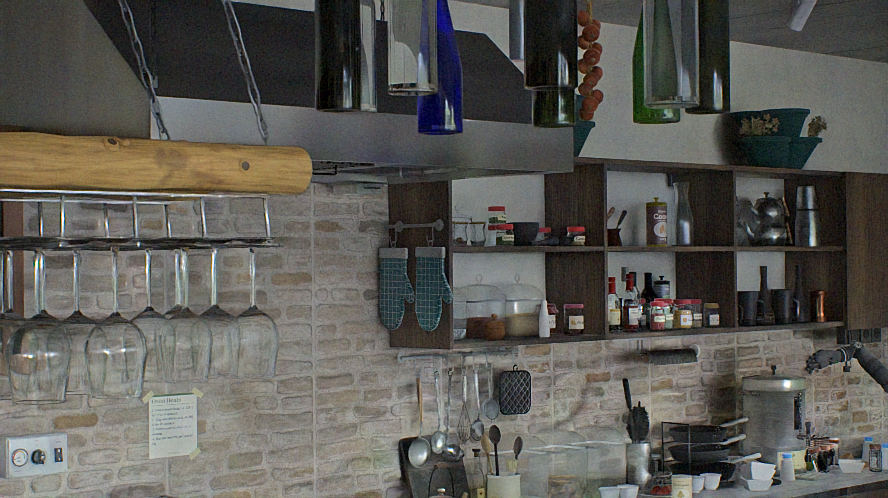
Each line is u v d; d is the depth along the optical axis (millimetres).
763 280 6914
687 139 6956
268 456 5385
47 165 2000
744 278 7189
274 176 2240
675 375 6872
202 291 5216
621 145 6656
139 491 5037
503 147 4830
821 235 7256
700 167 6483
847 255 7166
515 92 5054
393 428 5766
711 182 6714
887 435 8001
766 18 6526
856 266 7214
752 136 6929
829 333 7672
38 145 1996
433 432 5905
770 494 6293
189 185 2160
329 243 5577
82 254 4916
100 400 4946
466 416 5895
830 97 7711
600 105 6569
